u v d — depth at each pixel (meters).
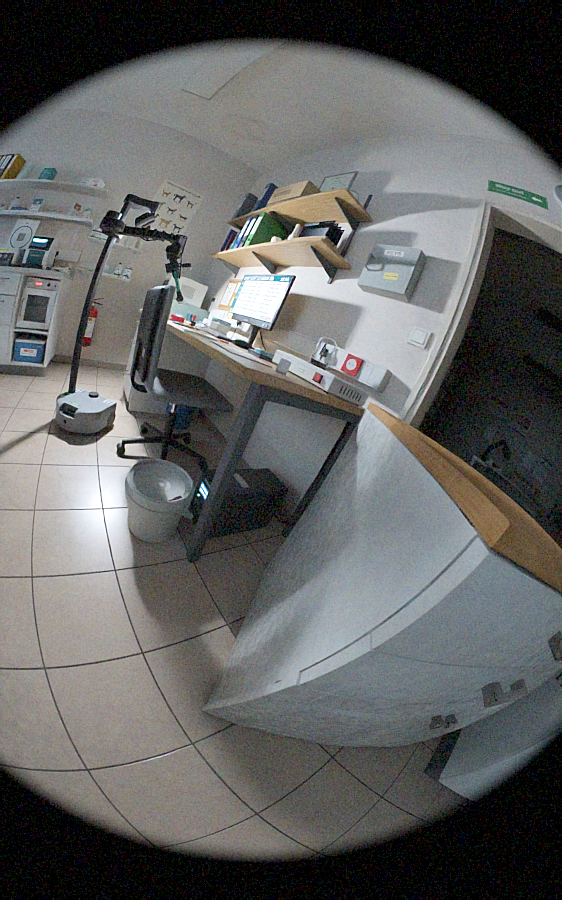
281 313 1.386
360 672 0.161
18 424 0.951
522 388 2.808
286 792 0.181
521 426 2.873
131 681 0.391
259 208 1.231
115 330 2.097
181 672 0.478
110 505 0.897
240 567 0.927
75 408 1.110
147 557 0.781
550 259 0.551
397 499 0.256
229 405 1.211
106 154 0.776
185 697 0.413
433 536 0.161
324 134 0.792
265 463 1.450
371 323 0.950
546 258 0.587
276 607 0.475
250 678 0.319
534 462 2.645
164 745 0.259
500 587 0.100
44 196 0.748
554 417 2.280
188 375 1.345
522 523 0.129
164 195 1.443
